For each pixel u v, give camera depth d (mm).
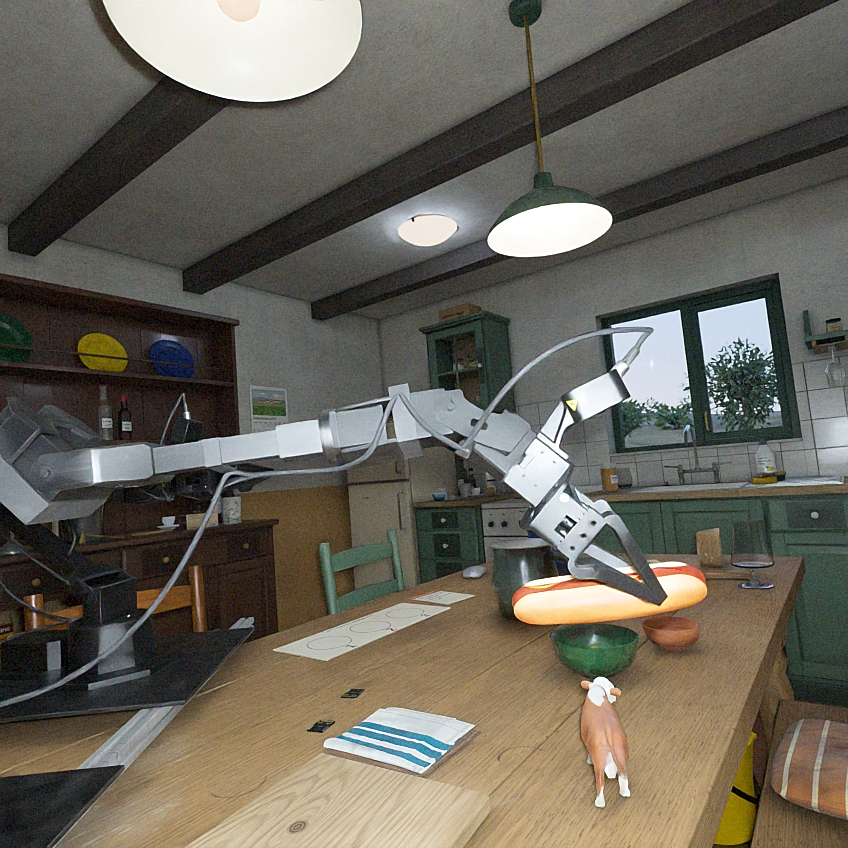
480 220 2996
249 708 819
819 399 2868
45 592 2185
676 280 3308
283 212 2735
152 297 3174
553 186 1486
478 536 3390
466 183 2599
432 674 897
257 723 767
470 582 1611
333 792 546
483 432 447
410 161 2287
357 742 662
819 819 943
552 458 446
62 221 2400
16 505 400
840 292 2834
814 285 2900
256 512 3547
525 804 532
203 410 3305
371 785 553
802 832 915
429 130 2176
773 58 1926
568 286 3716
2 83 1760
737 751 640
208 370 3363
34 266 2718
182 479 871
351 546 4167
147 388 3054
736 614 1091
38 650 932
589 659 796
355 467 502
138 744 699
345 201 2510
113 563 2395
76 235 2802
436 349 4088
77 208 2303
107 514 2814
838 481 2382
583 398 432
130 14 782
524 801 537
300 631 1223
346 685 879
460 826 479
